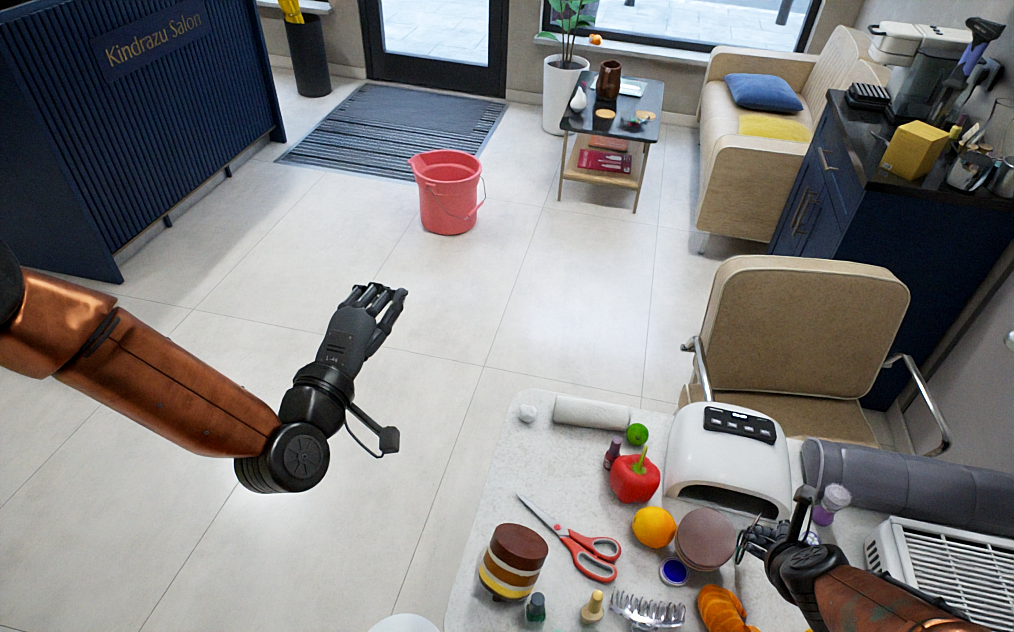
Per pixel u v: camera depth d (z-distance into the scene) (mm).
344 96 4054
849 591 541
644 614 881
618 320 2546
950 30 1940
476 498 1884
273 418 573
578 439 1136
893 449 2126
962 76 1752
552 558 960
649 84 3391
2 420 1991
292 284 2589
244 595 1626
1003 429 1622
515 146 3670
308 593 1640
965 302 1871
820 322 1492
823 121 2216
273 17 4134
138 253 2680
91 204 2344
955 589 882
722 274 1482
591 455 1110
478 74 4119
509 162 3515
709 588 900
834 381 1584
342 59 4229
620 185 3088
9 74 1930
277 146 3484
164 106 2611
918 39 1894
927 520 1043
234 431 541
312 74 3905
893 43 1917
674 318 2577
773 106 3150
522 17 3802
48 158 2131
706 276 2813
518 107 4098
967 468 1059
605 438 1141
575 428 1154
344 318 668
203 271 2617
